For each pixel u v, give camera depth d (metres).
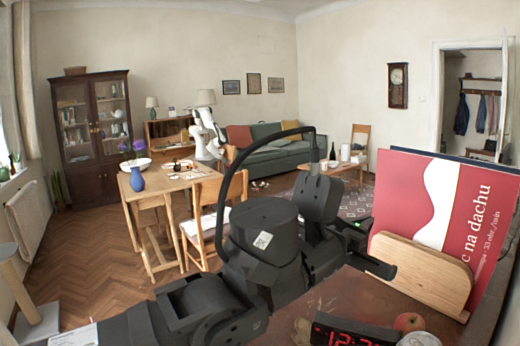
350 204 3.072
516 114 2.147
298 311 0.505
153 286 1.751
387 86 3.642
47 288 1.579
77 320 1.325
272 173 4.286
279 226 0.195
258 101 4.899
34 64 2.627
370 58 3.765
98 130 3.094
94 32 3.009
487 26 2.157
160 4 3.430
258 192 3.622
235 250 0.205
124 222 2.827
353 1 3.678
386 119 3.800
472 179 0.381
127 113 3.279
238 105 4.676
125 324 0.172
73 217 2.945
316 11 4.389
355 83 4.144
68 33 2.795
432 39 2.828
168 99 3.926
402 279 0.514
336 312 0.490
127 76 3.468
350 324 0.373
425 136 3.292
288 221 0.200
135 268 1.962
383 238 0.548
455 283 0.403
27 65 2.071
